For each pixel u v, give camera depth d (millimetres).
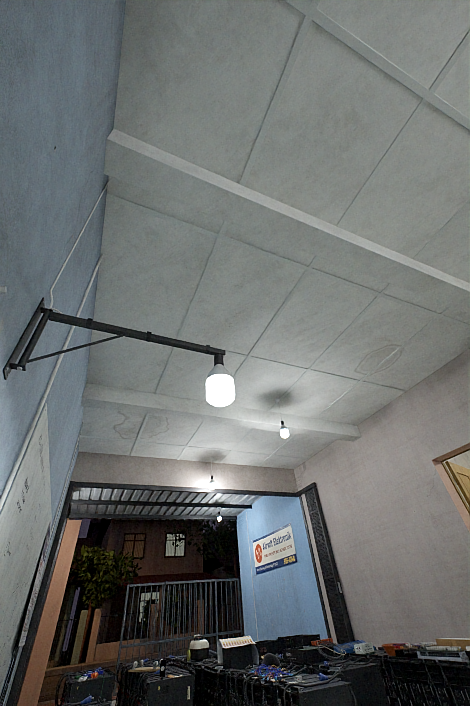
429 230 2459
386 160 2037
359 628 4264
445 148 2020
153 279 2601
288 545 6034
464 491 3627
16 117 675
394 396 4429
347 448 5139
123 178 1812
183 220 2238
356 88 1750
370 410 4698
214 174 1997
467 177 2172
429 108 1850
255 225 2092
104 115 1498
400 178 2138
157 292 2707
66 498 4490
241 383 3880
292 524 6071
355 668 2865
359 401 4462
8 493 1310
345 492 4983
